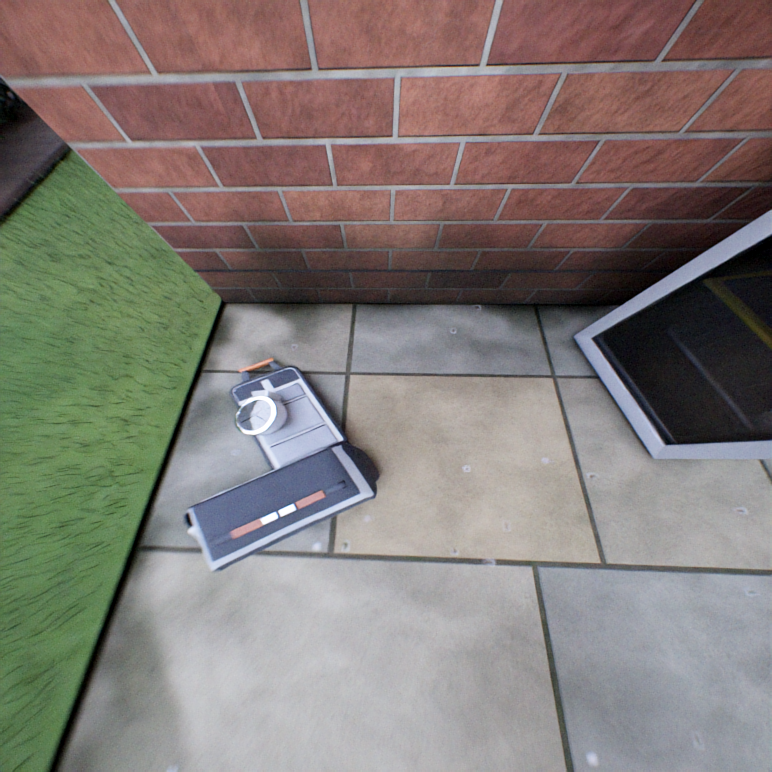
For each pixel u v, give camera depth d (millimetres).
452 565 544
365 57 325
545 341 767
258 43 317
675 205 500
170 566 555
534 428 658
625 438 642
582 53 318
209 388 727
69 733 498
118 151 434
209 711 463
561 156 425
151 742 449
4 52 329
